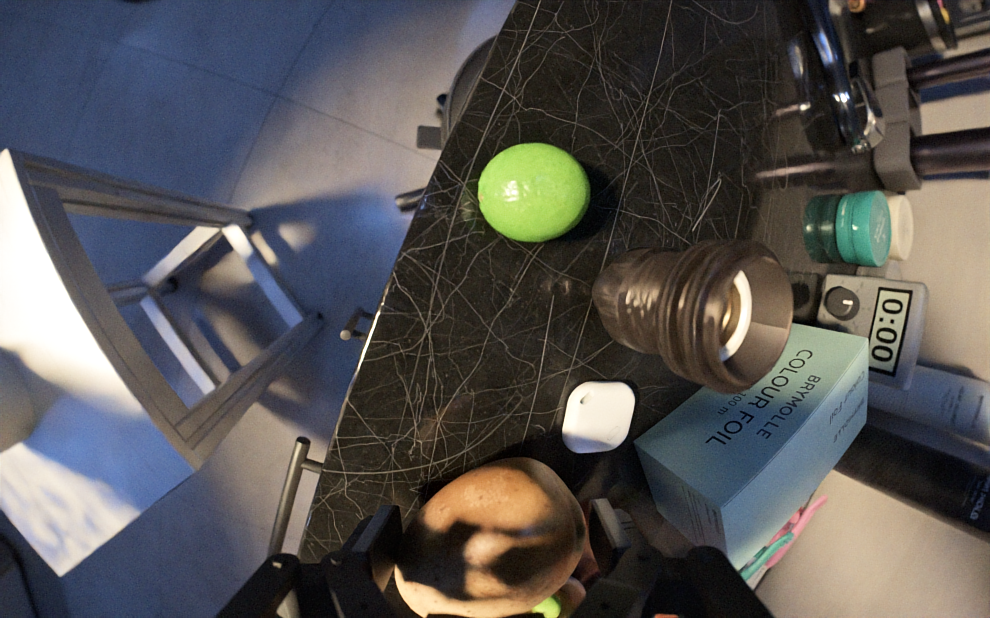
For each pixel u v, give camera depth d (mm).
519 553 105
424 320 150
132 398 216
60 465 193
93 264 697
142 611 757
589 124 161
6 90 516
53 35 552
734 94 184
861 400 151
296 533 906
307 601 84
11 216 168
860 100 210
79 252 226
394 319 147
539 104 154
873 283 181
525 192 120
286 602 82
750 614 56
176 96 722
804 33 204
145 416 220
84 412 202
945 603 101
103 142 672
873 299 179
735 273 88
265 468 871
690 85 175
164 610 785
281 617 82
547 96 155
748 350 109
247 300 830
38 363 186
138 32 656
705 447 154
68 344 196
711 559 81
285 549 900
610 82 162
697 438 162
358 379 146
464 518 115
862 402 152
